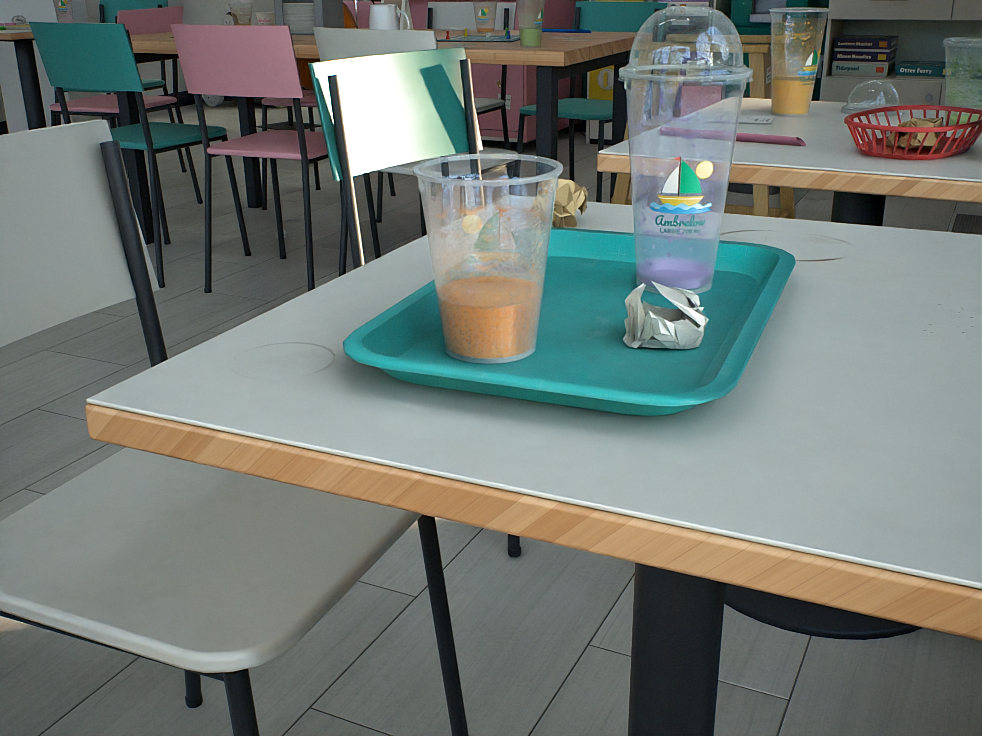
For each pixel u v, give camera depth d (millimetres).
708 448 567
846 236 984
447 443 577
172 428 617
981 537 477
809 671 1548
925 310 779
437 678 1546
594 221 1054
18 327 1108
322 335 746
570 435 585
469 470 547
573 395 607
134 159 3822
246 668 877
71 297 1170
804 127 1600
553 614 1692
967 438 574
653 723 895
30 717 1479
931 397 627
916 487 522
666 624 854
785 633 1636
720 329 737
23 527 1066
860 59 5192
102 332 3014
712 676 882
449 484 543
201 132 3205
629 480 534
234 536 1043
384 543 1037
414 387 653
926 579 452
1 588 962
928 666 1555
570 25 5917
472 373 614
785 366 677
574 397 608
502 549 1880
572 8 5907
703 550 491
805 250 940
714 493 519
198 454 615
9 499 2082
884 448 564
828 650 1594
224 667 868
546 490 525
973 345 708
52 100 5479
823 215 4226
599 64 3349
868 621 1637
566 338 724
